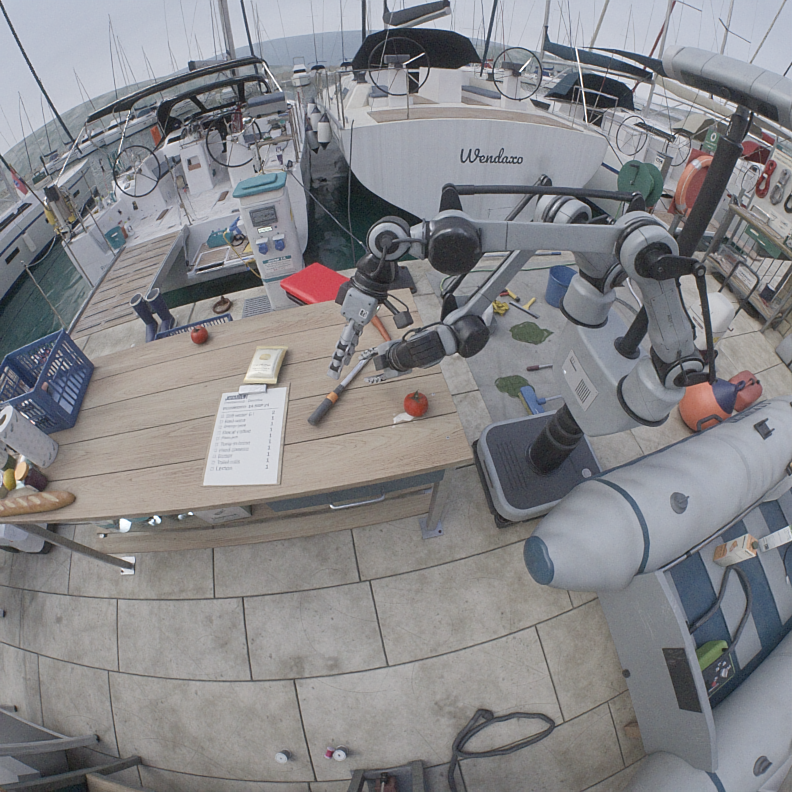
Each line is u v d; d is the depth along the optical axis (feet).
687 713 1.555
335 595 4.375
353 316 1.798
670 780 1.230
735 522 3.372
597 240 1.549
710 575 3.078
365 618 4.180
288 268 7.113
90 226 10.828
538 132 11.310
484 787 2.570
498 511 4.621
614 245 1.550
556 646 3.788
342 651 3.881
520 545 4.765
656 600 2.252
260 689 3.452
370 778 2.633
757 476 2.825
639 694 2.265
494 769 2.740
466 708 3.353
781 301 7.363
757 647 2.273
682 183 7.064
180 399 3.086
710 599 2.908
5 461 2.345
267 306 8.228
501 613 4.163
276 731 3.081
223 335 3.630
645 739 1.972
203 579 4.385
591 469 4.647
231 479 2.571
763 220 7.250
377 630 4.076
